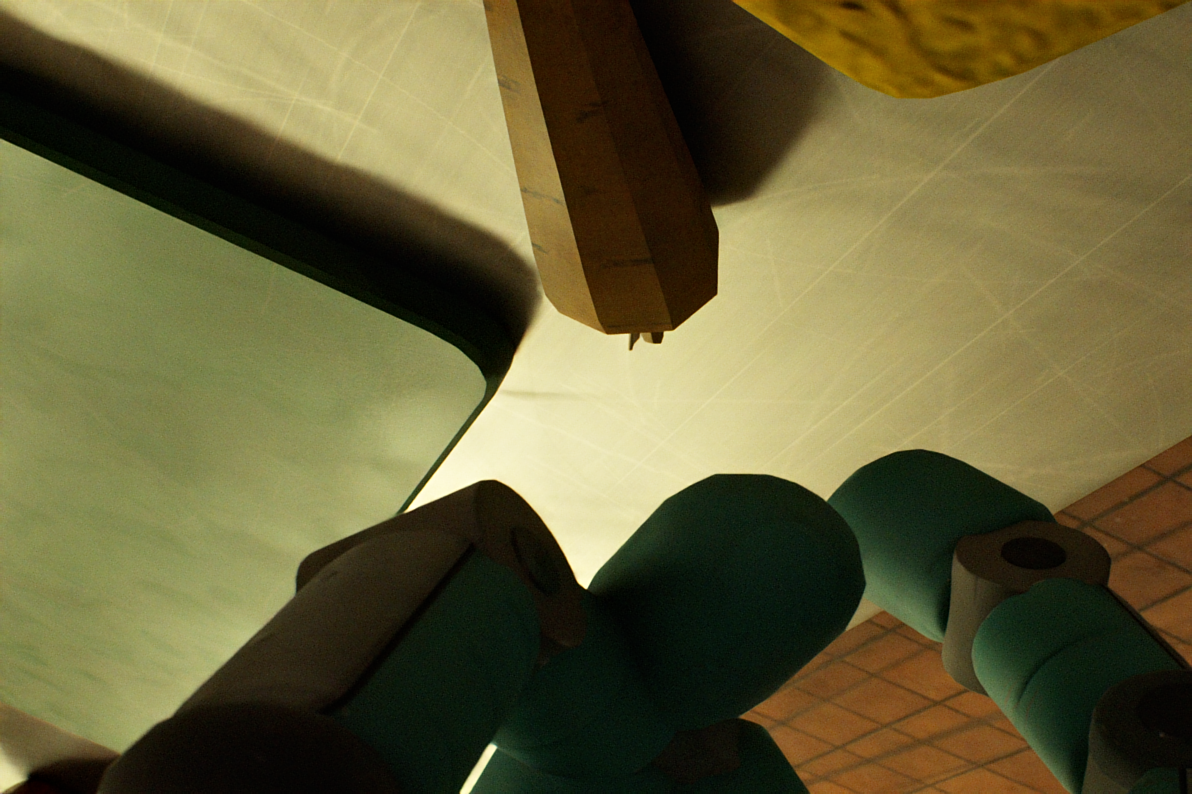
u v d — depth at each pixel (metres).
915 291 0.376
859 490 0.270
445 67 0.359
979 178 0.341
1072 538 0.258
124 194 0.410
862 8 0.263
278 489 0.523
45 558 0.637
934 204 0.351
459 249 0.413
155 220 0.416
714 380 0.429
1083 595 0.243
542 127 0.325
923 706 2.792
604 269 0.349
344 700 0.151
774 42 0.326
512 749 0.217
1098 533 2.210
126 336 0.470
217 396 0.484
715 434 0.449
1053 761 0.230
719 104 0.344
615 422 0.459
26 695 0.805
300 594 0.180
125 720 0.786
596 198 0.336
